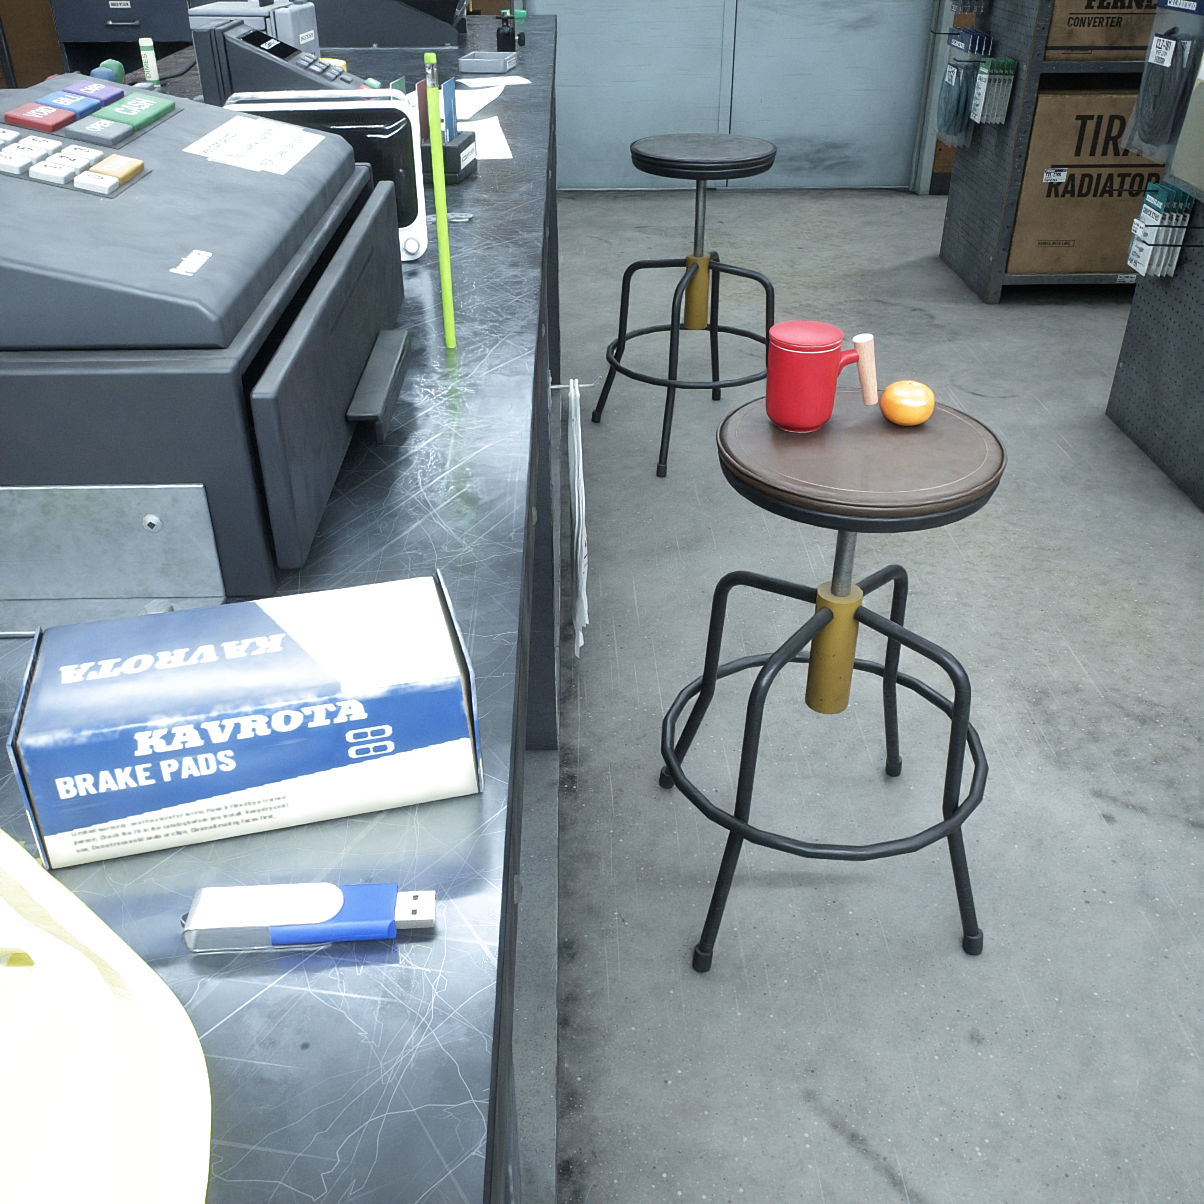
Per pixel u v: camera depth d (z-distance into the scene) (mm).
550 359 3188
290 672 397
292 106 952
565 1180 1355
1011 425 3213
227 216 592
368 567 566
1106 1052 1501
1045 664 2240
